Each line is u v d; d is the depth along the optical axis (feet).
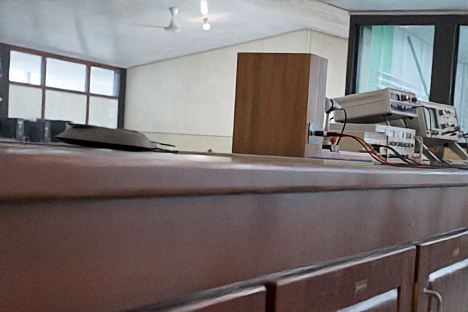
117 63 53.265
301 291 3.405
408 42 36.527
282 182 3.088
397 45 35.118
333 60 49.878
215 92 52.771
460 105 46.642
